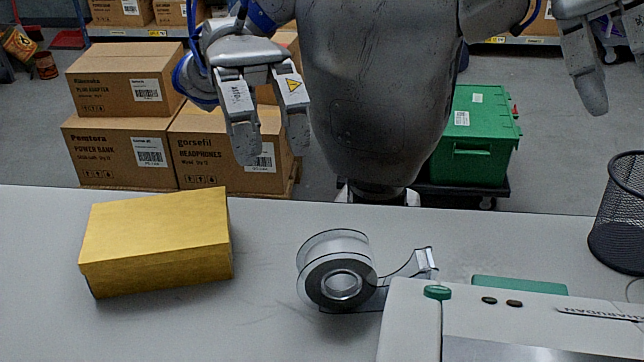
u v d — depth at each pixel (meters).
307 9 0.677
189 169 1.930
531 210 2.052
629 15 0.484
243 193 1.965
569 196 2.113
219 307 0.539
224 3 3.581
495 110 1.964
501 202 2.096
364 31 0.650
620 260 0.568
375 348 0.495
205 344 0.504
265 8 0.712
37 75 3.174
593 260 0.577
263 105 1.970
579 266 0.570
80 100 1.898
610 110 2.650
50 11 3.761
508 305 0.354
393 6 0.632
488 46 3.322
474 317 0.327
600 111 0.521
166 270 0.546
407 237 0.615
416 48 0.641
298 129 0.546
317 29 0.677
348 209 0.658
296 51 2.056
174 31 3.292
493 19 0.632
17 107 2.853
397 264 0.581
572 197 2.108
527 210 2.052
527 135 2.483
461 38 0.696
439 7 0.622
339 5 0.654
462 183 1.956
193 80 0.731
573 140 2.439
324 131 0.768
